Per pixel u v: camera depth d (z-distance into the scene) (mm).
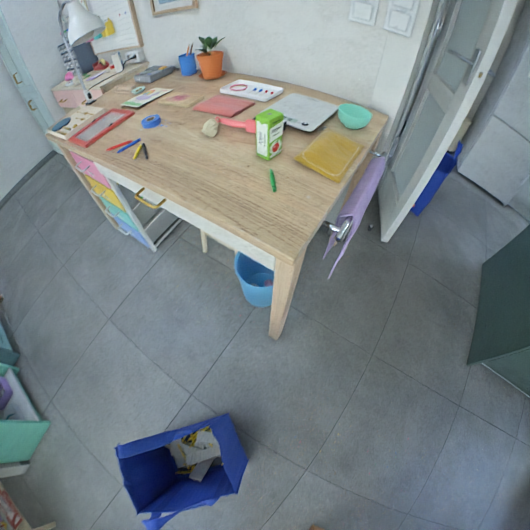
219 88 731
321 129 573
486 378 931
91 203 1526
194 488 633
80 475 756
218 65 737
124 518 681
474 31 356
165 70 833
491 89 1123
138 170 516
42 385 948
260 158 517
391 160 1272
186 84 776
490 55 334
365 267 1250
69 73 994
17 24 517
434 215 1432
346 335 1090
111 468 797
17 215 1556
